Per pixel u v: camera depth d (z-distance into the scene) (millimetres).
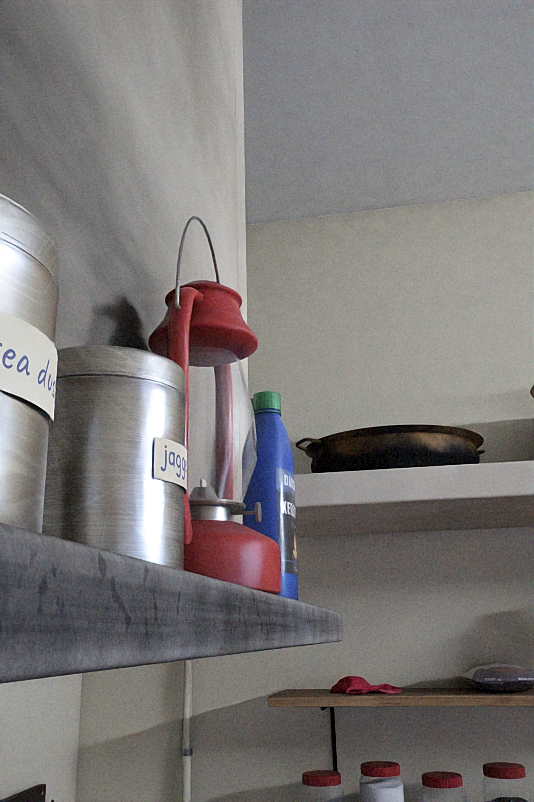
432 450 1615
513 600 1902
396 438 1617
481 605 1912
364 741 1869
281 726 1913
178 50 929
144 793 1926
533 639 1868
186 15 984
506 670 1685
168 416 413
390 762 1747
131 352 407
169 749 1946
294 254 2300
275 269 2296
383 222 2277
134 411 398
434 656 1897
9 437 231
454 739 1835
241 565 552
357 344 2177
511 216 2208
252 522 886
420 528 1929
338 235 2292
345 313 2212
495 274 2164
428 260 2214
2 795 1624
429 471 1535
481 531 1964
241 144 1306
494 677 1662
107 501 379
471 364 2099
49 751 1837
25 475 237
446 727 1846
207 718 1951
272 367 2204
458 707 1854
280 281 2281
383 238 2261
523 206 2210
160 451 401
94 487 380
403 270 2219
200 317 620
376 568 1984
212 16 1148
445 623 1915
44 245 263
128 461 389
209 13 1128
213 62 1128
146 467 393
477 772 1806
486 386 2073
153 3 837
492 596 1913
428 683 1881
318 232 2307
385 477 1547
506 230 2198
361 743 1869
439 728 1848
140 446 394
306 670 1942
